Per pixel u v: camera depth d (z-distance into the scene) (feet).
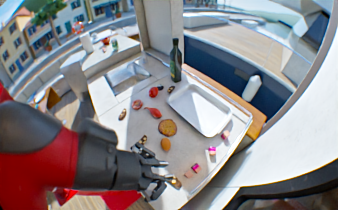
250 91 6.174
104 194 2.256
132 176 0.453
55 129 0.245
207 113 1.892
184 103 2.047
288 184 0.345
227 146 1.506
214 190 1.646
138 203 2.818
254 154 1.427
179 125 1.780
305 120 0.591
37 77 4.620
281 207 0.828
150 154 0.793
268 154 0.984
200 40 8.012
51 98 4.131
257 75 5.972
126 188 0.429
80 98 5.729
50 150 0.193
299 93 0.969
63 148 0.242
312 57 3.133
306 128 0.522
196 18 9.953
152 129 1.739
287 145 0.702
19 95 3.373
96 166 0.324
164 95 2.212
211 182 2.358
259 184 0.674
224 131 1.674
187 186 1.171
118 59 3.108
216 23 12.544
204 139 1.608
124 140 1.602
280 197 0.356
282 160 0.629
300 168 0.344
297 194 0.230
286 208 0.729
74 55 4.723
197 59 9.540
